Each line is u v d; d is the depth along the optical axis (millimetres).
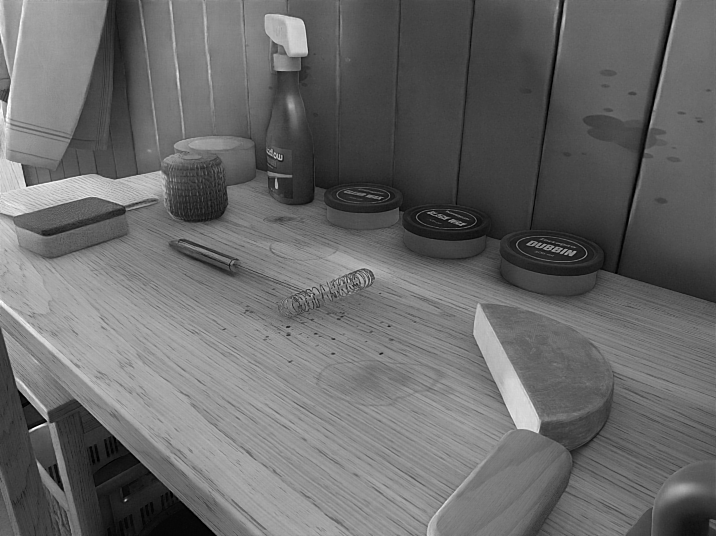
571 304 514
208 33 912
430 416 371
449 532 247
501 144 624
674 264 540
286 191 743
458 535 246
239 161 830
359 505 304
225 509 304
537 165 606
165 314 487
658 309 508
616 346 451
